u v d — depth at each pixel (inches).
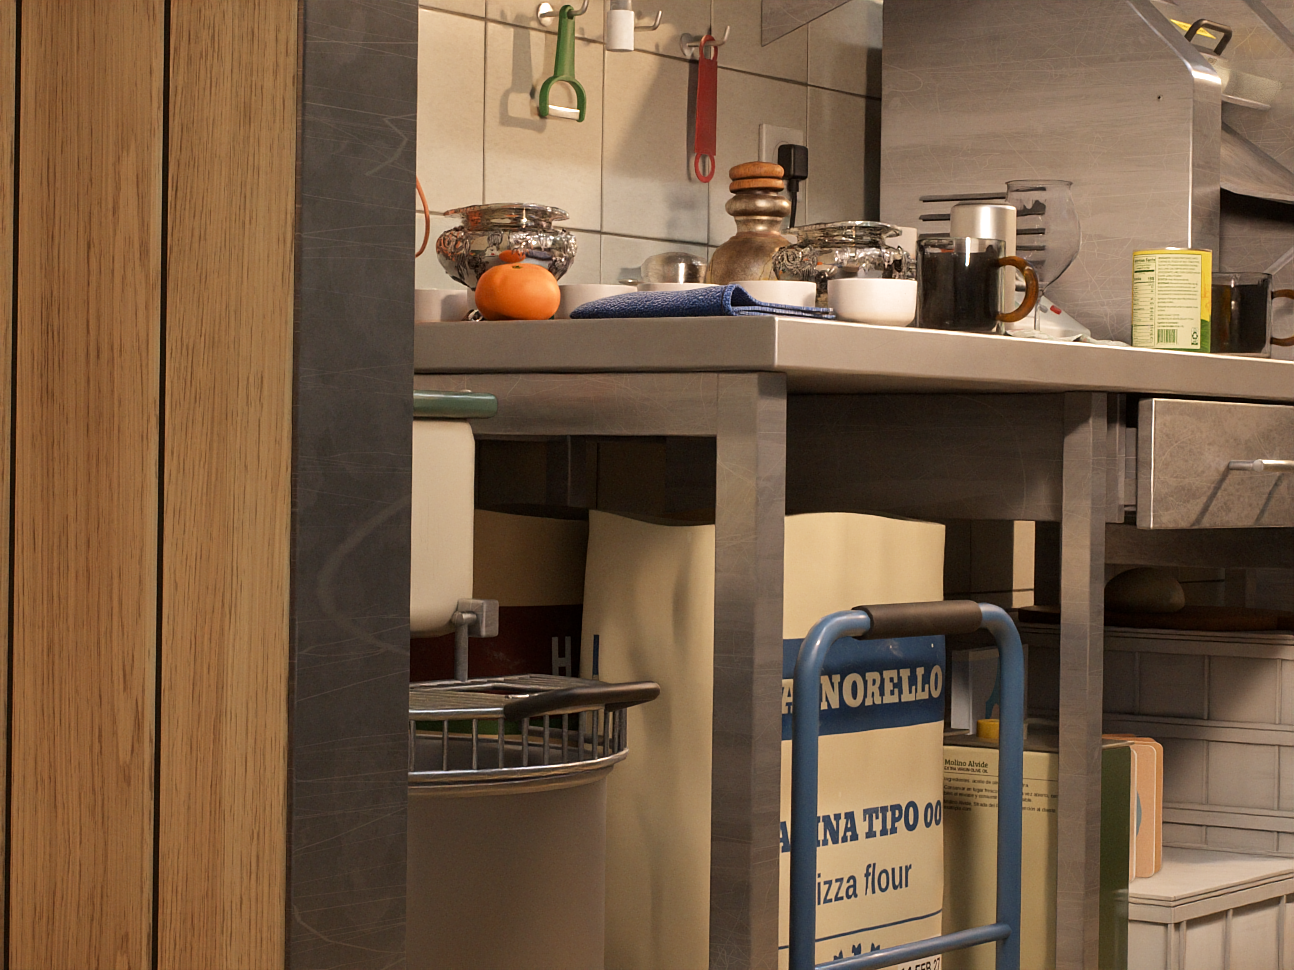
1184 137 133.37
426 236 103.27
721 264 123.89
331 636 68.54
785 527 99.69
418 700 83.34
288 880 67.69
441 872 79.46
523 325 95.80
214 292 69.03
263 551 68.16
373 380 69.56
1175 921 116.86
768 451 92.35
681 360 92.34
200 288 69.28
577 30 128.49
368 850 69.68
